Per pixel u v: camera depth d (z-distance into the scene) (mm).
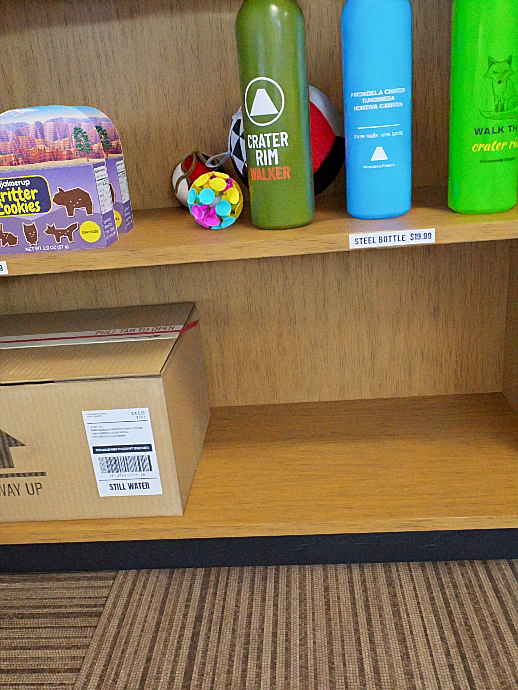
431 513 722
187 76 855
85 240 658
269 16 584
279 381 1016
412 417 944
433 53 825
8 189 646
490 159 618
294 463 851
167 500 753
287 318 975
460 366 986
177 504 754
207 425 969
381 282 944
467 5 581
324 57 836
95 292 980
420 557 796
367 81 619
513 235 602
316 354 995
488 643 672
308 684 644
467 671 641
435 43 821
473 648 667
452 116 632
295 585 780
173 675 669
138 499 755
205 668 674
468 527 715
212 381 1024
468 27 587
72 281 976
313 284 952
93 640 725
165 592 789
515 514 707
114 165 705
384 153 640
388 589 759
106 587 807
